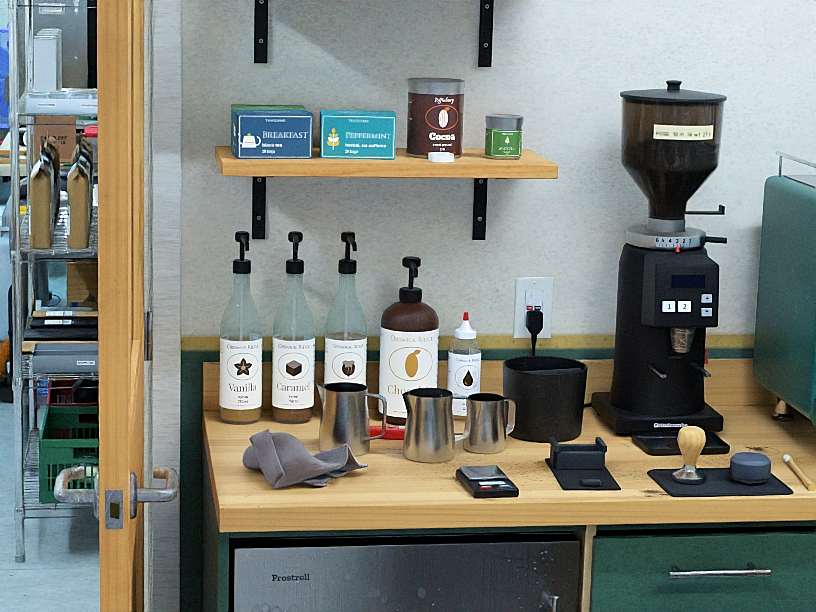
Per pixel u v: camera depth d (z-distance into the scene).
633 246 3.376
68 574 5.276
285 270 3.463
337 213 3.457
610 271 3.556
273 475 2.978
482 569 3.018
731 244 3.581
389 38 3.409
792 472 3.171
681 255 3.327
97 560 5.401
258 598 2.971
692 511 3.005
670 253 3.330
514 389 3.317
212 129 3.394
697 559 3.047
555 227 3.523
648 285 3.300
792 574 3.077
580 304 3.560
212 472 3.102
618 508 2.986
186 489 3.516
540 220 3.516
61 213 5.947
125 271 2.507
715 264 3.272
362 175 3.203
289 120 3.214
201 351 3.469
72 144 7.153
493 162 3.257
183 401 3.482
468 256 3.509
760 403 3.631
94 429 5.886
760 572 3.020
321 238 3.462
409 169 3.213
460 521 2.951
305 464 3.005
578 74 3.474
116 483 2.561
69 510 5.859
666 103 3.268
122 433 2.549
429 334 3.379
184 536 3.533
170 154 3.377
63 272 9.934
